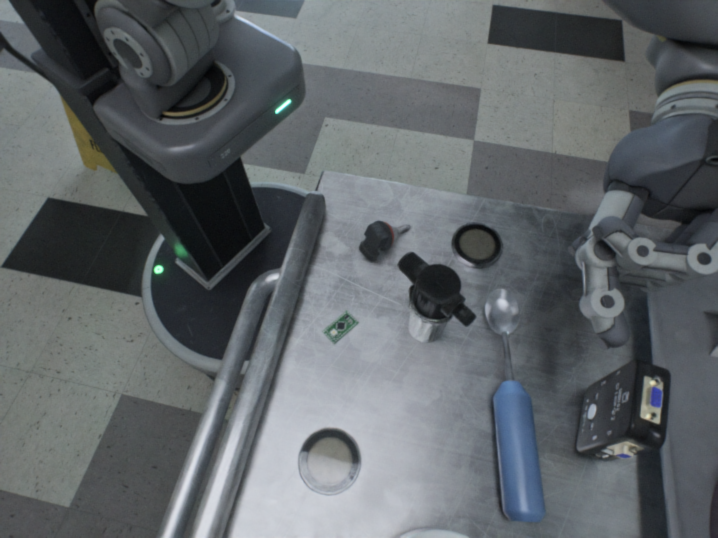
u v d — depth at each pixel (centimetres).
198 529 34.8
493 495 38.3
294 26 220.1
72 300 152.3
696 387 42.0
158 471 127.1
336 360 44.0
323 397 42.4
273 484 38.9
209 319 120.3
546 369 43.3
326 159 180.0
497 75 202.0
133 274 156.7
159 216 99.0
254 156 181.2
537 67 204.3
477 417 41.3
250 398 39.5
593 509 37.8
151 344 144.7
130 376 139.9
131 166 82.8
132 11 52.9
